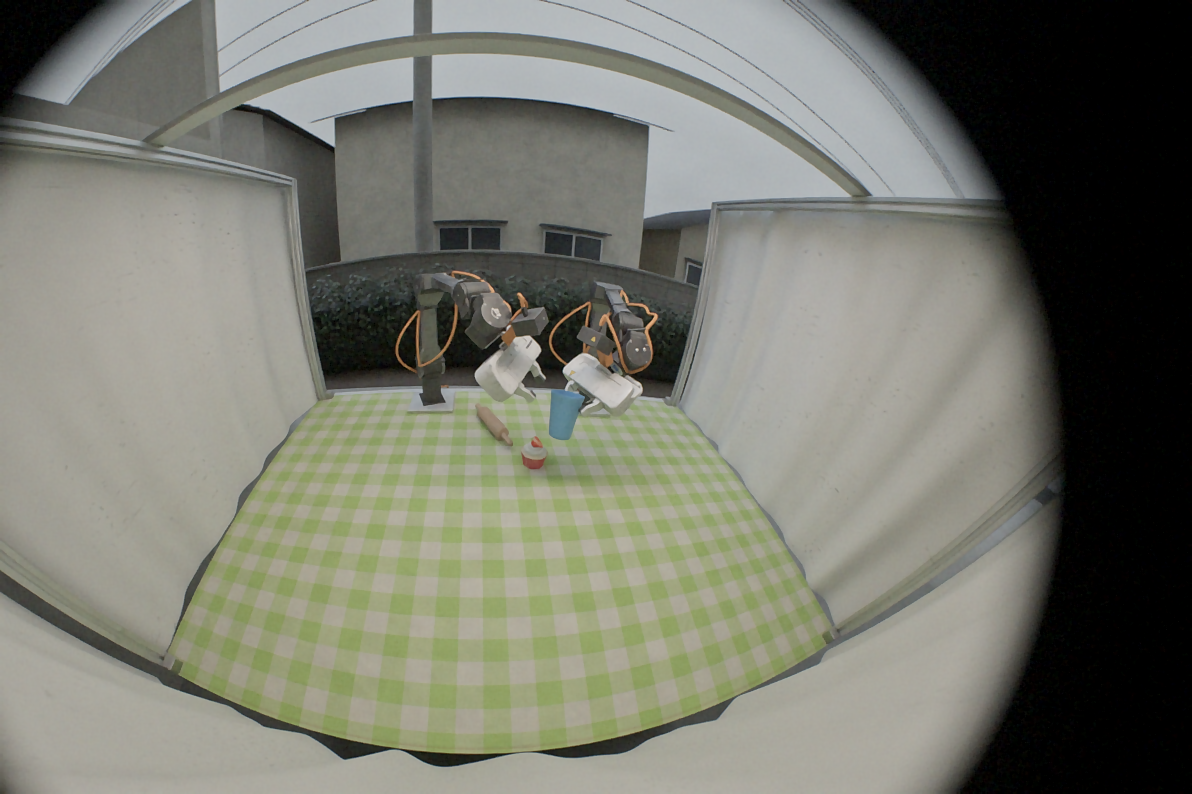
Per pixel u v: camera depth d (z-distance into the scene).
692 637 0.397
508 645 0.431
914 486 0.185
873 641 0.110
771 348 0.561
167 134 0.157
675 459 0.811
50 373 0.152
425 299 0.791
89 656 0.106
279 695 0.322
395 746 0.290
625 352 0.541
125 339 0.275
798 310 0.435
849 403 0.334
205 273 0.433
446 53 0.174
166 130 0.149
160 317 0.348
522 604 0.492
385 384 3.042
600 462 0.799
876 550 0.254
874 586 0.244
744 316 0.648
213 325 0.504
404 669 0.393
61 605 0.137
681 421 0.996
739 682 0.304
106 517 0.260
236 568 0.501
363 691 0.356
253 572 0.502
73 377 0.191
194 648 0.340
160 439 0.387
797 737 0.067
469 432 0.905
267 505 0.655
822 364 0.394
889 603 0.189
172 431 0.417
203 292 0.442
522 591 0.512
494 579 0.534
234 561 0.514
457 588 0.518
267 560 0.531
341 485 0.723
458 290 0.548
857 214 0.193
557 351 3.114
